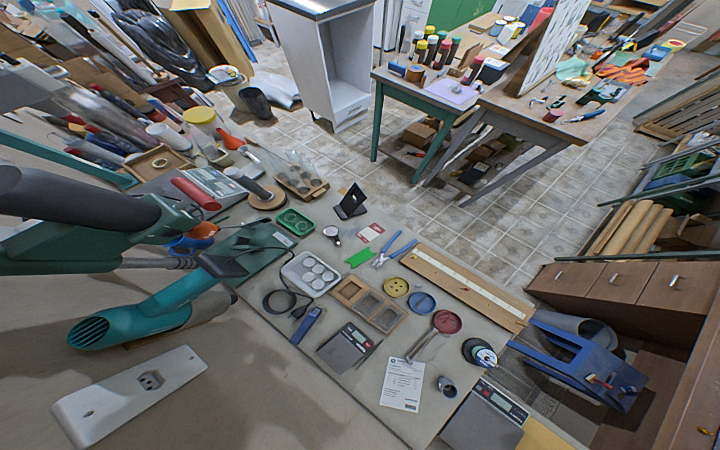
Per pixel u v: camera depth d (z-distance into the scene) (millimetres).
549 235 1433
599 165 1701
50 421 149
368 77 1512
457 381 399
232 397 249
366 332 433
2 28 738
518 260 1356
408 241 519
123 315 194
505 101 750
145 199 239
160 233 234
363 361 409
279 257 498
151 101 728
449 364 411
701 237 1115
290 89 1811
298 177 553
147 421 181
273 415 261
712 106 1578
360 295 447
